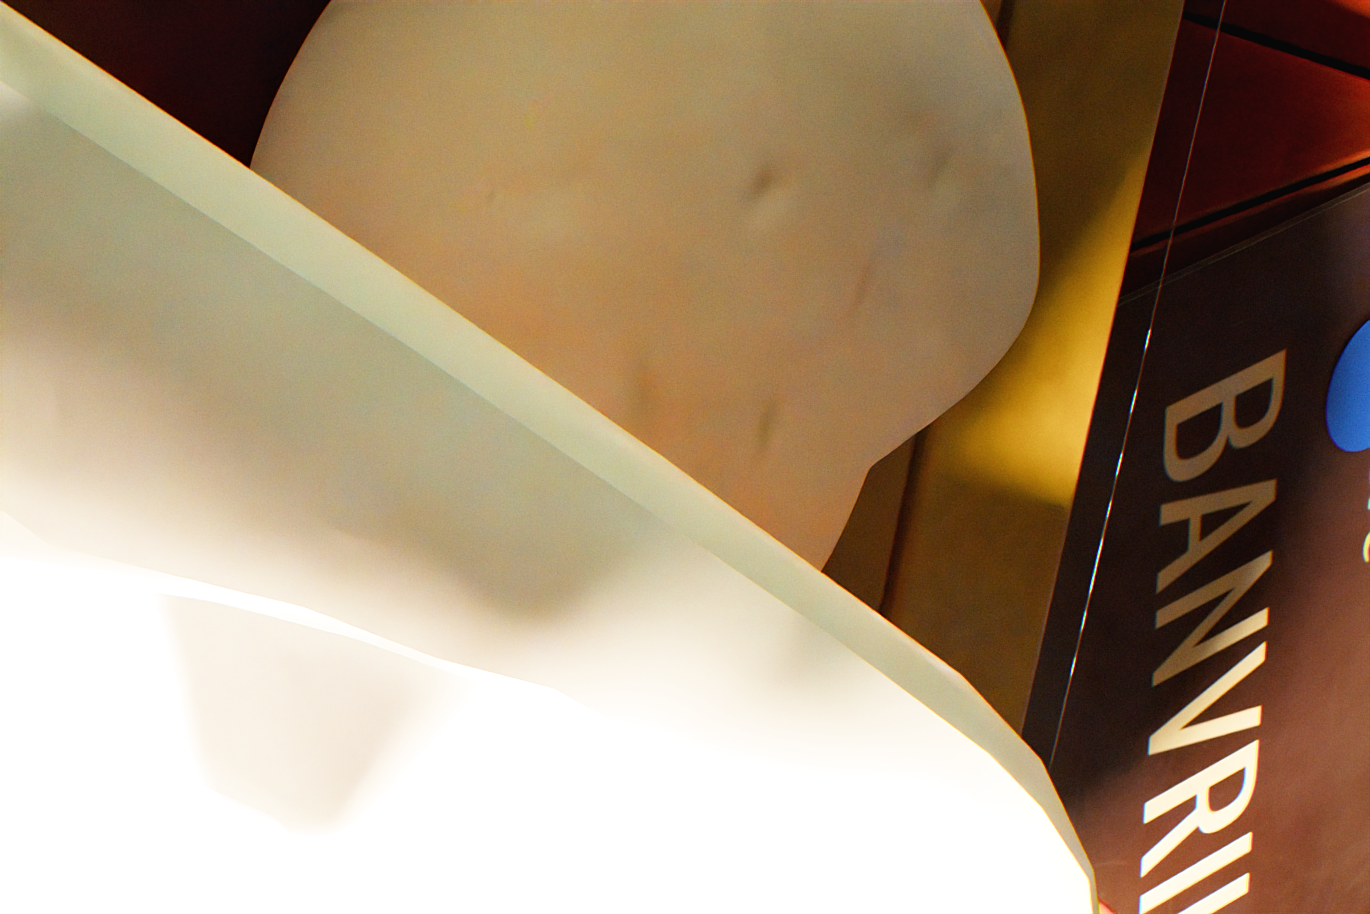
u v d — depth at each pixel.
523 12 0.251
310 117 0.260
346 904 0.137
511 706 0.129
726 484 0.263
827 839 0.138
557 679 0.122
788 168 0.253
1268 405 0.600
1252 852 0.654
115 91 0.105
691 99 0.250
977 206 0.266
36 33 0.103
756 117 0.251
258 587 0.115
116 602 0.128
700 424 0.259
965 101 0.263
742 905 0.141
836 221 0.257
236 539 0.113
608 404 0.256
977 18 0.267
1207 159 0.607
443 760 0.133
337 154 0.258
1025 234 0.274
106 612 0.129
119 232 0.104
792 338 0.259
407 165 0.253
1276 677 0.636
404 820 0.133
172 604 0.128
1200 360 0.583
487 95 0.250
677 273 0.253
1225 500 0.604
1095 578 0.589
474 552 0.117
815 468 0.267
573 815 0.137
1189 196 0.594
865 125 0.256
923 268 0.264
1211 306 0.579
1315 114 0.619
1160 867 0.637
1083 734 0.605
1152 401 0.580
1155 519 0.593
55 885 0.153
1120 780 0.618
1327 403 0.610
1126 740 0.614
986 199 0.267
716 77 0.250
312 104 0.261
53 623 0.129
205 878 0.148
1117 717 0.609
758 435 0.262
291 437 0.111
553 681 0.122
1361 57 0.692
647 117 0.249
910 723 0.135
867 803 0.136
